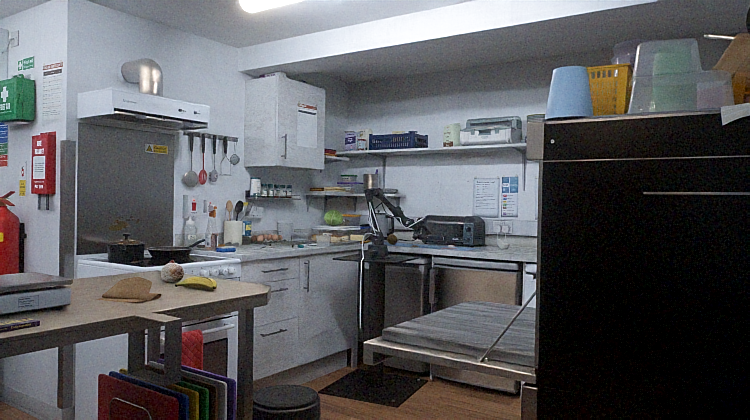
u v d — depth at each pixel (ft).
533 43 11.717
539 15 8.696
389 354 4.156
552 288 3.467
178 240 11.266
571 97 3.424
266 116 12.300
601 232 3.306
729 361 2.947
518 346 3.893
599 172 3.313
